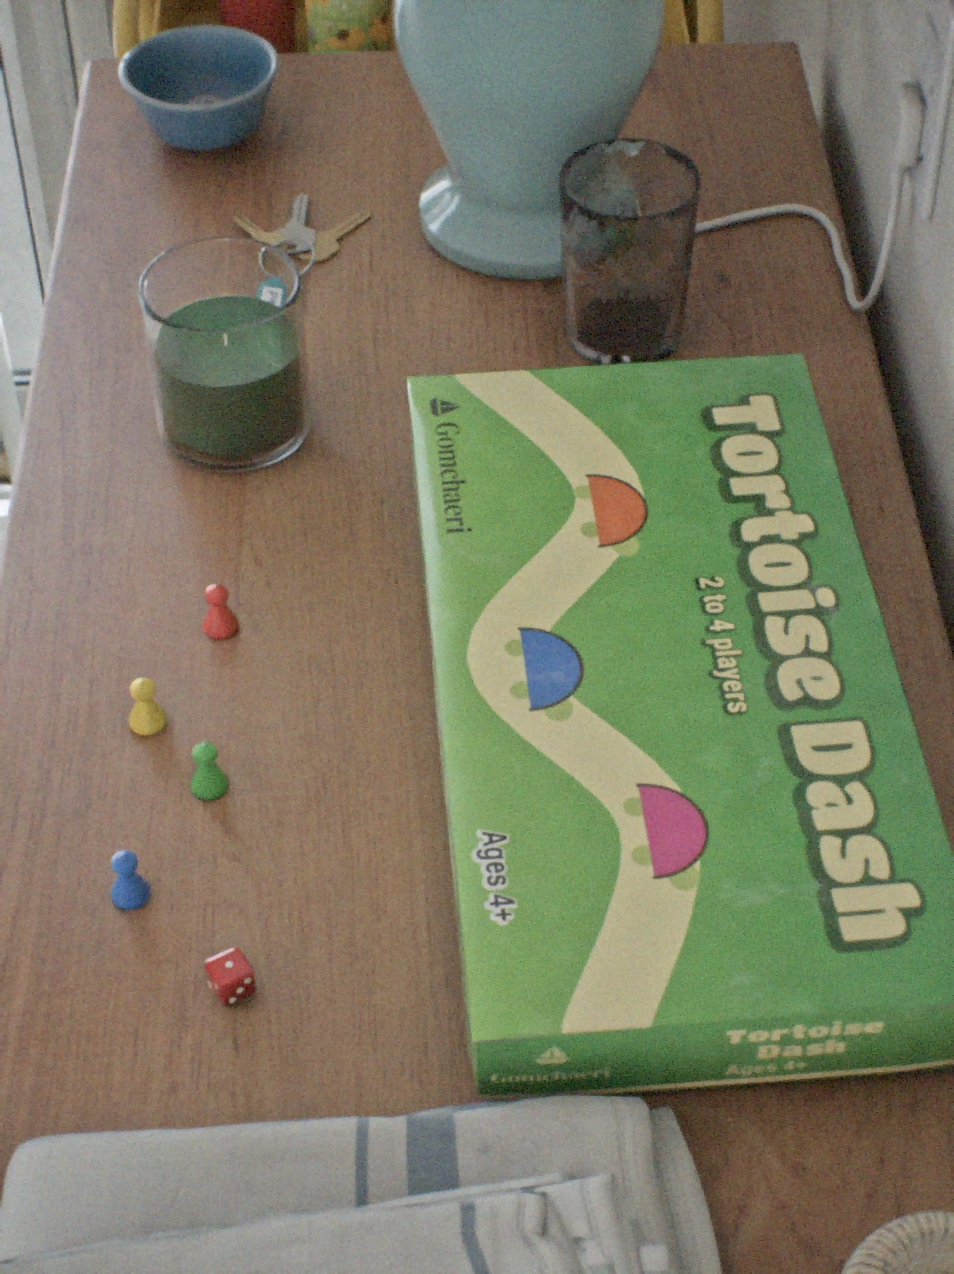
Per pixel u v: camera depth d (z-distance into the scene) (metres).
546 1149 0.835
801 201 1.320
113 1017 0.916
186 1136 0.837
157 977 0.929
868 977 0.864
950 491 1.136
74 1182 0.824
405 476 1.150
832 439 1.167
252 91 1.324
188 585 1.095
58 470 1.156
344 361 1.217
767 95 1.401
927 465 1.188
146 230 1.306
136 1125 0.879
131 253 1.290
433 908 0.953
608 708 0.967
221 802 0.996
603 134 1.219
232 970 0.912
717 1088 0.889
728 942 0.877
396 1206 0.802
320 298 1.258
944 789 0.997
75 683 1.049
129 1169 0.826
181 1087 0.891
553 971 0.868
